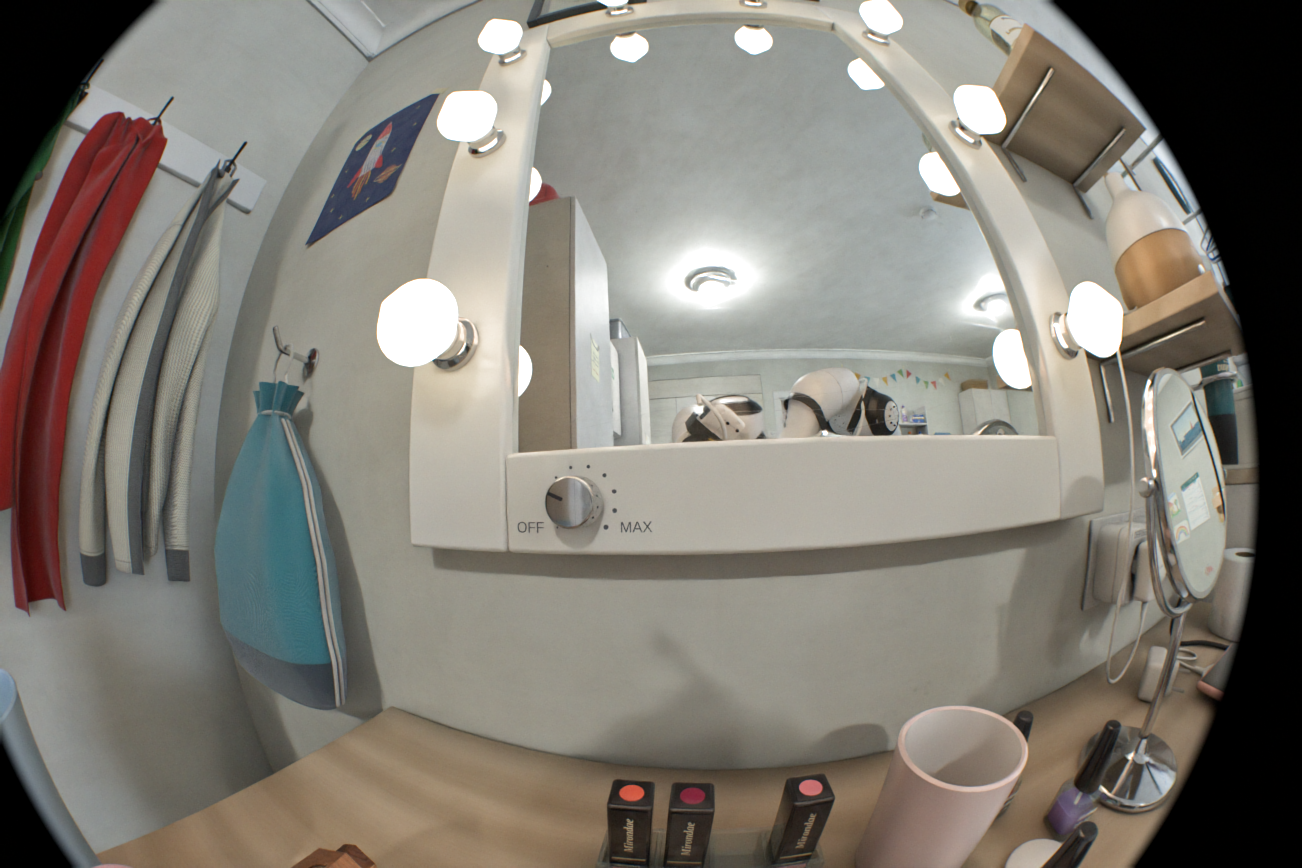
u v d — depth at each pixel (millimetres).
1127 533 85
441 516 247
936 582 191
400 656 301
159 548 319
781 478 193
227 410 442
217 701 365
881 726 193
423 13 417
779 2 177
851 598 209
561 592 261
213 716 342
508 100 262
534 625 266
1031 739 102
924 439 169
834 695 207
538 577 266
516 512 232
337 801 149
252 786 123
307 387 356
